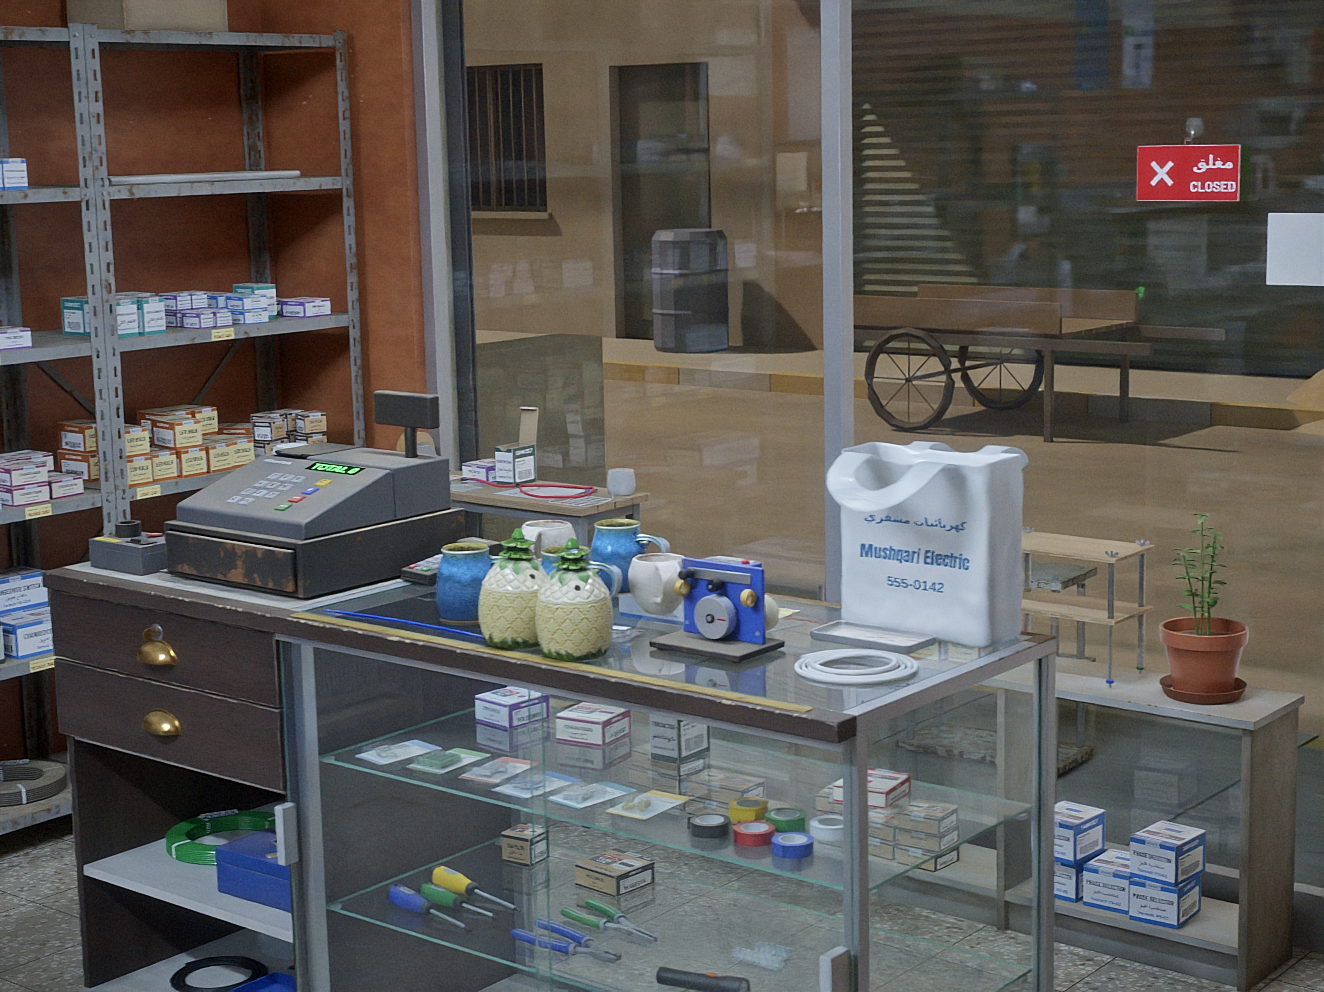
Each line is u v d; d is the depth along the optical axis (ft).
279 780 11.662
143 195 17.066
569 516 16.828
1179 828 14.284
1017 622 10.528
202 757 12.065
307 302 18.586
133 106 18.472
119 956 13.365
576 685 10.096
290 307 18.696
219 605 11.711
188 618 11.962
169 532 12.329
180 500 19.238
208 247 19.227
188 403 19.210
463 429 19.283
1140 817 17.182
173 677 12.127
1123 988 13.842
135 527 12.812
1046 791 10.666
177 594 12.000
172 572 12.422
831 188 15.939
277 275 19.825
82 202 16.618
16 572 17.199
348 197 18.725
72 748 12.959
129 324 17.165
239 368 19.623
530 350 22.629
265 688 11.624
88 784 13.063
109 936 13.291
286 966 13.485
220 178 17.909
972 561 10.342
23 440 17.771
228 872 12.472
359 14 18.648
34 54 17.676
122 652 12.398
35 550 18.070
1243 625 13.930
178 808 13.616
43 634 16.813
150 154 18.652
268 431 18.378
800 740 9.346
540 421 22.850
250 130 19.435
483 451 22.213
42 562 18.173
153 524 19.032
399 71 18.442
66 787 17.412
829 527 16.403
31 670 16.655
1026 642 10.475
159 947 13.601
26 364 17.877
